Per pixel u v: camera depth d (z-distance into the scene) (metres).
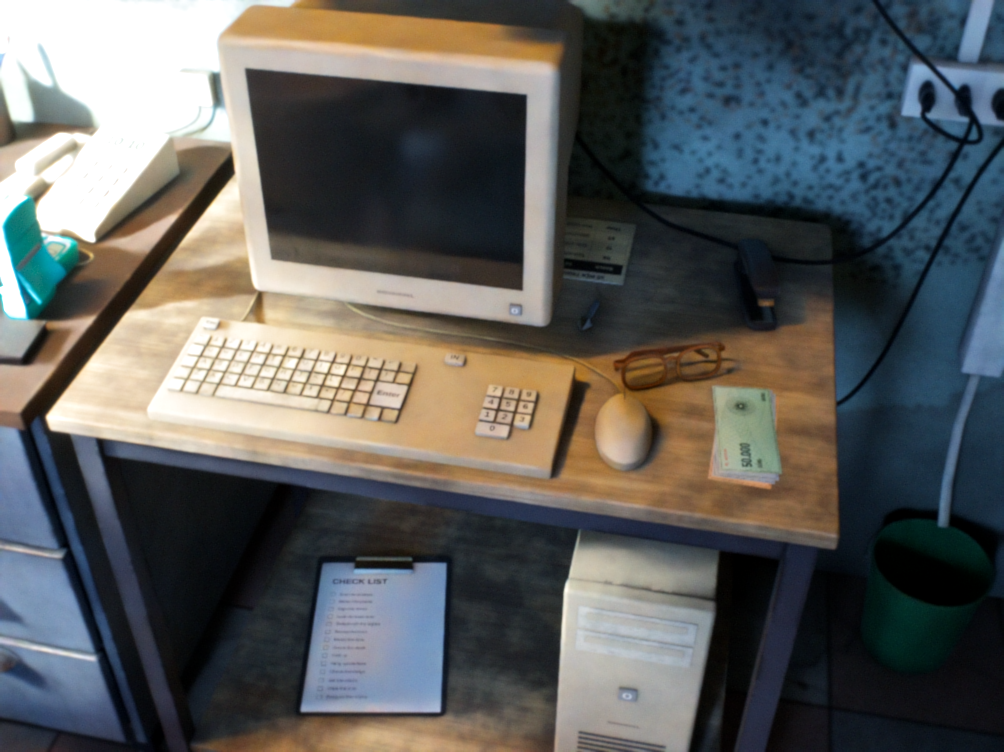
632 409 1.234
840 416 1.866
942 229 1.625
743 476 1.203
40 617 1.543
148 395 1.298
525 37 1.166
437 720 1.724
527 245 1.247
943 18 1.444
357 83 1.165
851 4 1.457
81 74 1.753
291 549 1.988
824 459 1.225
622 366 1.295
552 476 1.202
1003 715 1.851
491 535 2.018
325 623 1.858
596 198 1.644
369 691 1.758
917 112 1.488
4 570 1.491
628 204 1.631
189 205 1.626
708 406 1.291
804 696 1.880
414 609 1.883
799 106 1.556
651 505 1.171
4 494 1.391
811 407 1.291
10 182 1.575
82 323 1.403
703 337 1.391
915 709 1.860
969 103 1.426
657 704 1.506
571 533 2.023
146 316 1.415
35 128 1.801
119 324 1.401
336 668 1.790
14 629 1.575
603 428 1.222
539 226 1.229
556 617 1.878
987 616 2.010
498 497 1.202
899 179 1.591
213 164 1.712
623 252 1.531
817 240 1.563
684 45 1.536
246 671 1.789
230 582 2.058
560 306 1.438
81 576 1.495
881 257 1.672
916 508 1.954
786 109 1.562
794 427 1.265
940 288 1.684
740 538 1.200
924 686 1.895
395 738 1.699
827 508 1.169
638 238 1.562
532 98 1.138
